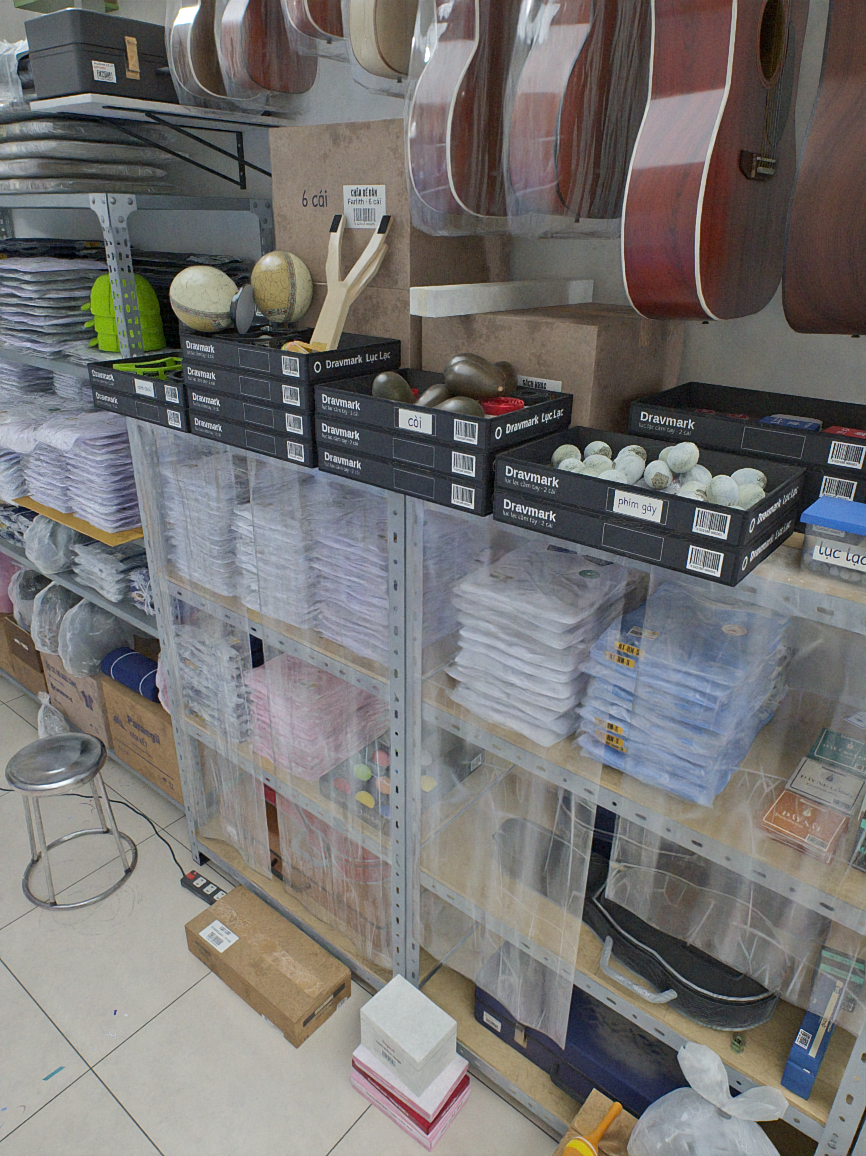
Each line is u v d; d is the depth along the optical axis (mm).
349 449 1371
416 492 1301
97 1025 2061
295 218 1632
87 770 2313
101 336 2146
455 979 2065
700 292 1065
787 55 1116
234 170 2239
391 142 1427
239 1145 1799
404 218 1462
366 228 1525
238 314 1559
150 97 1763
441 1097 1773
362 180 1494
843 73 917
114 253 1883
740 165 1069
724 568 1002
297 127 1552
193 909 2410
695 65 1012
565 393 1345
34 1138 1807
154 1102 1884
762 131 1108
